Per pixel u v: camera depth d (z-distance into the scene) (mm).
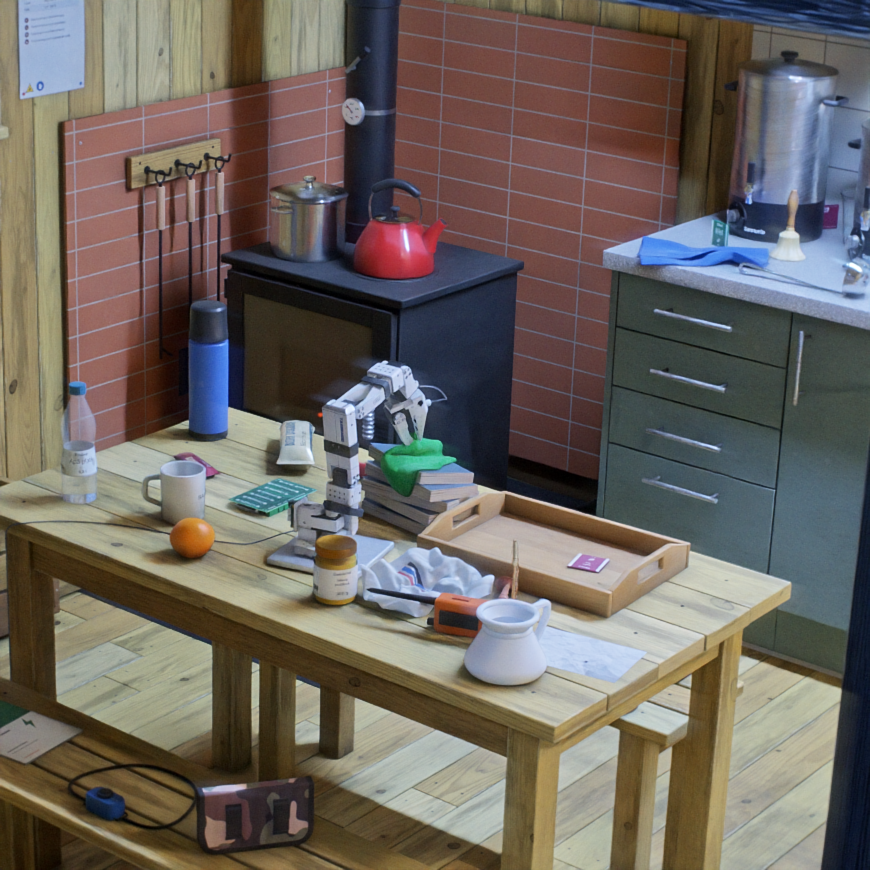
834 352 4821
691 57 5535
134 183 5611
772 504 5020
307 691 4945
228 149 5894
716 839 3872
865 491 1179
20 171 5355
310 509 3733
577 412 6005
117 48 5515
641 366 5150
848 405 4833
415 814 4447
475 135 5986
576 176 5813
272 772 4495
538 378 6059
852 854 1243
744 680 5073
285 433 4196
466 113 5986
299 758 4650
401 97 6112
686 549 3752
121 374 5773
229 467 4146
